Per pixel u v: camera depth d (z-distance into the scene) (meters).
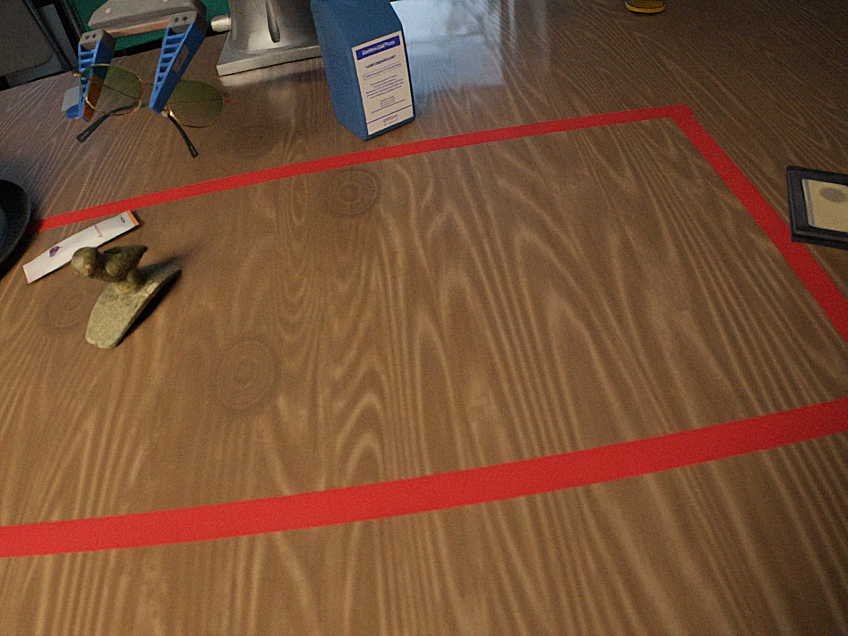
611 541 0.332
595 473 0.361
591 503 0.349
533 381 0.413
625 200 0.535
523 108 0.666
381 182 0.595
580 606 0.309
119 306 0.490
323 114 0.710
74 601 0.337
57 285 0.550
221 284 0.519
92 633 0.323
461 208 0.552
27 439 0.426
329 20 0.574
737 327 0.423
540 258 0.495
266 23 0.812
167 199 0.625
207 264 0.541
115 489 0.390
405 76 0.625
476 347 0.439
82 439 0.421
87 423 0.431
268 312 0.489
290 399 0.426
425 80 0.741
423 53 0.800
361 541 0.349
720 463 0.354
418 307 0.473
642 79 0.690
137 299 0.490
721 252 0.477
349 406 0.417
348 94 0.623
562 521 0.344
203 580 0.341
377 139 0.654
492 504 0.356
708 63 0.707
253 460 0.395
